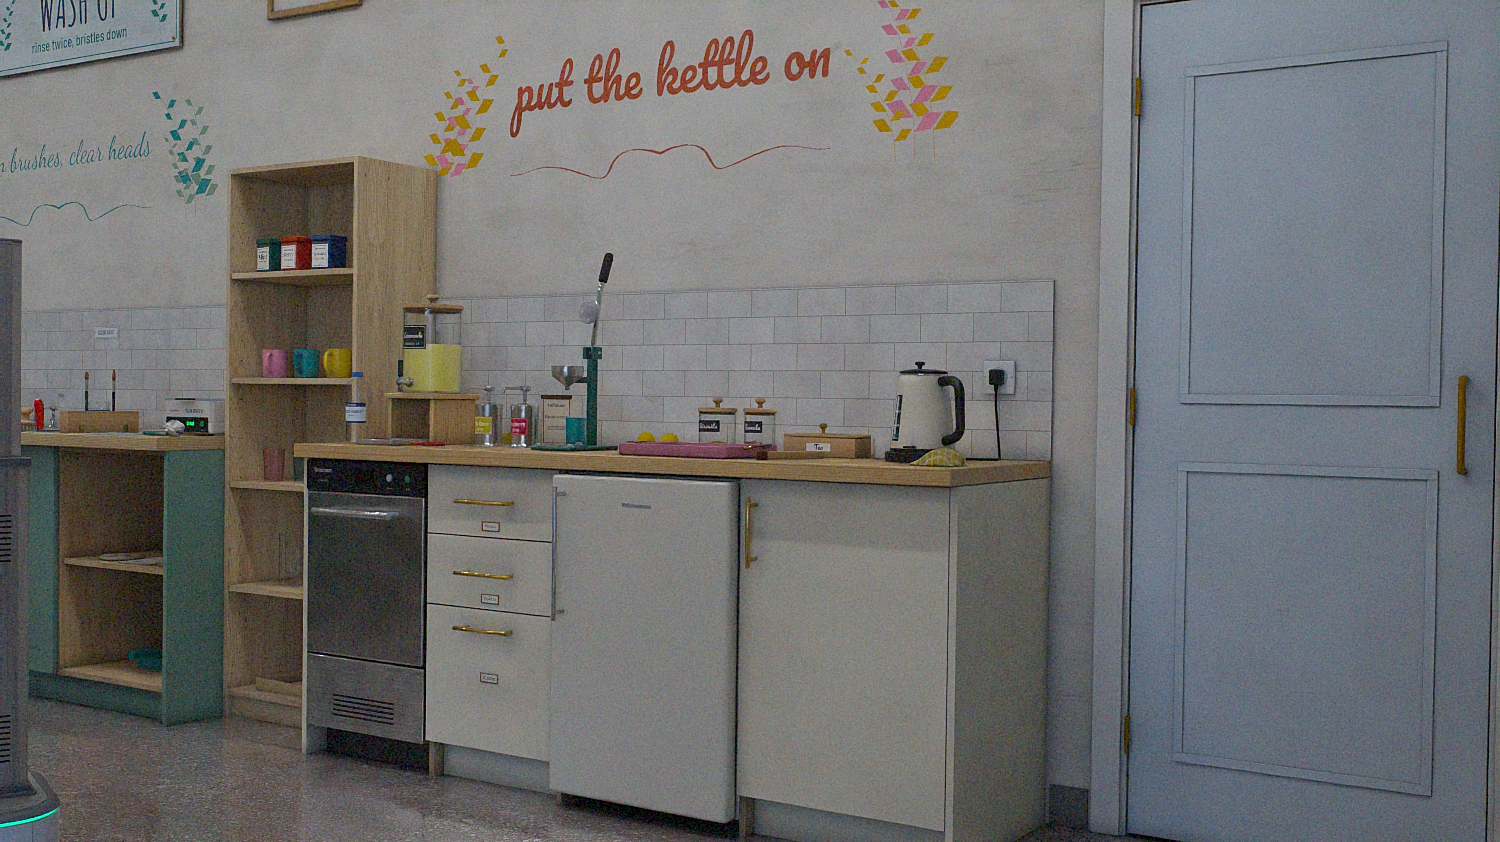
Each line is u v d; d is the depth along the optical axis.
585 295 4.605
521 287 4.749
